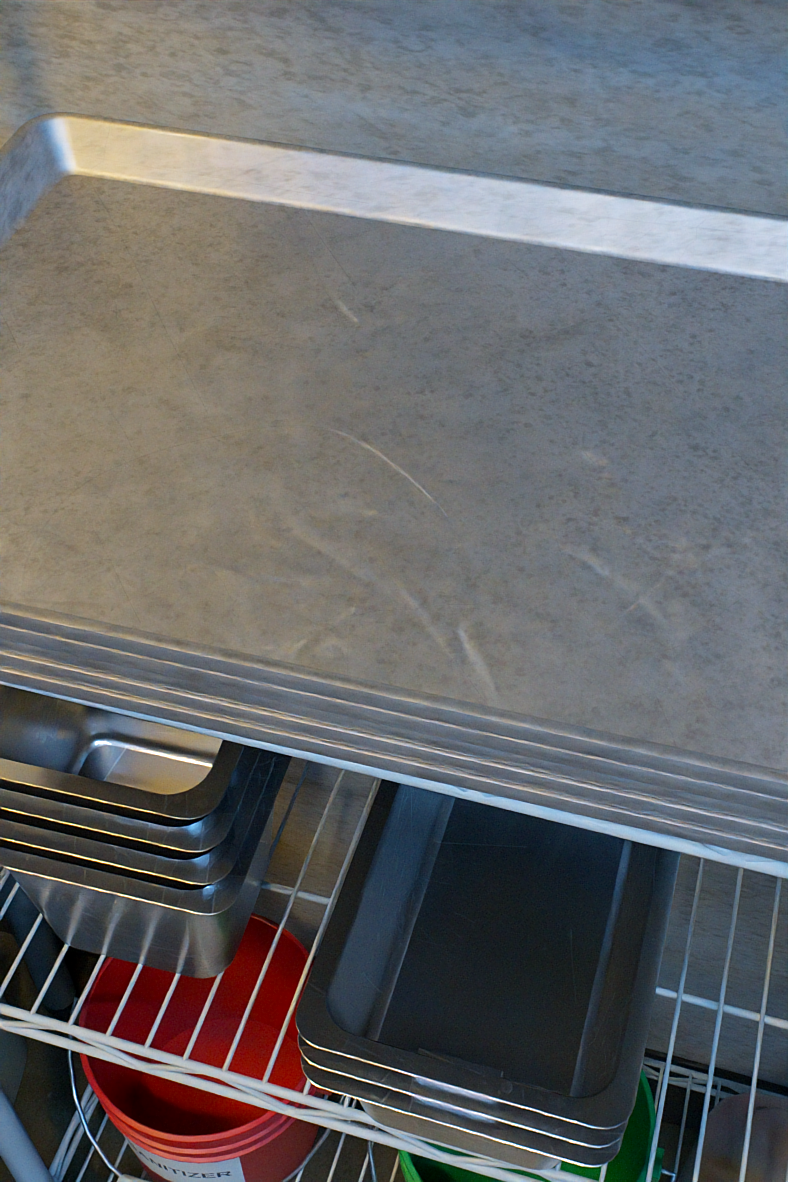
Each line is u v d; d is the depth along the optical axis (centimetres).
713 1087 133.3
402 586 51.2
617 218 65.4
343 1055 70.9
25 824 74.2
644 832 51.3
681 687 47.9
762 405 58.2
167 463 55.8
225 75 68.6
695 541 52.7
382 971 80.5
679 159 64.8
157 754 87.3
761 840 45.1
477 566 51.9
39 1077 146.0
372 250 66.2
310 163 68.1
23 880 80.3
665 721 46.9
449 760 46.5
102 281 64.5
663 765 43.2
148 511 53.9
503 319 62.4
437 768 47.1
